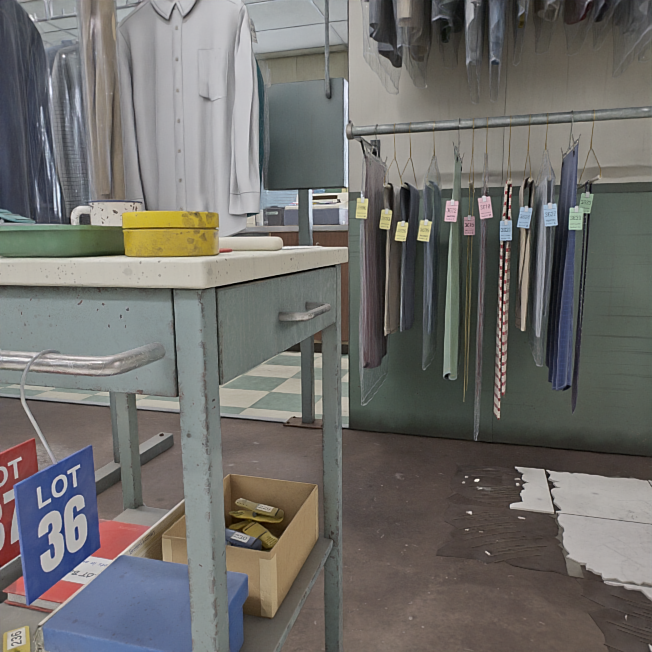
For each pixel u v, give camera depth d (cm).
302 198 234.4
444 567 142.2
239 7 158.2
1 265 51.6
